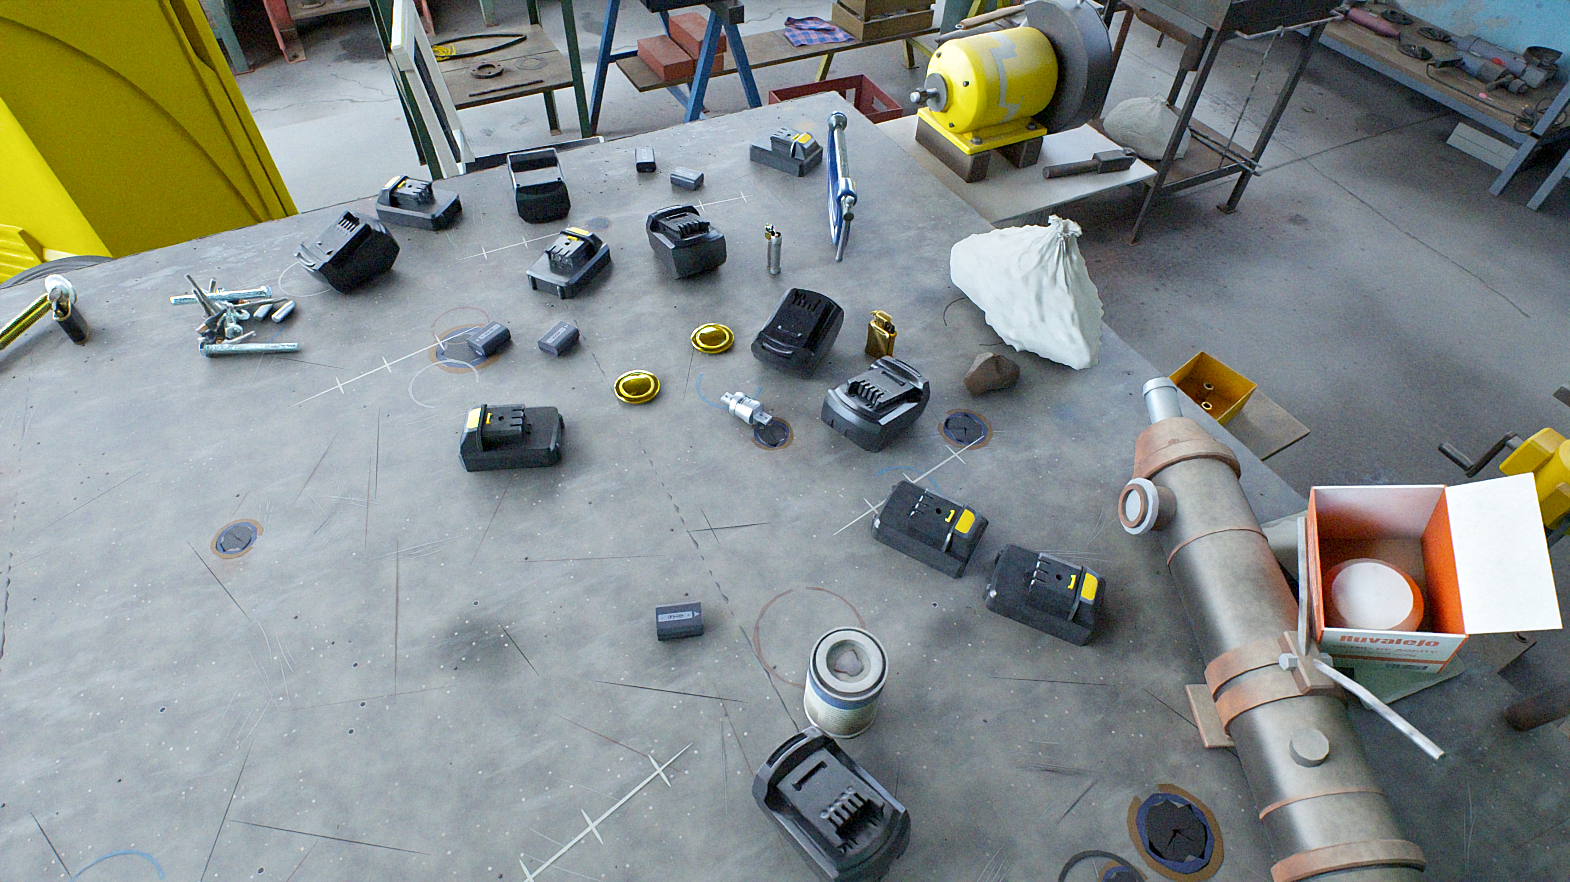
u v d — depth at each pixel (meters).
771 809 0.650
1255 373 2.458
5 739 0.700
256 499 0.881
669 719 0.738
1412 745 0.740
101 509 0.865
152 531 0.849
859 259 1.197
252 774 0.691
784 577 0.840
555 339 1.036
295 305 1.085
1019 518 0.899
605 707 0.743
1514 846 0.681
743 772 0.709
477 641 0.782
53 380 0.988
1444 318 2.670
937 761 0.721
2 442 0.921
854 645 0.705
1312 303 2.694
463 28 3.876
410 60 1.716
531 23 2.938
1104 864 0.668
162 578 0.813
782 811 0.648
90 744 0.701
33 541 0.835
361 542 0.850
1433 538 0.716
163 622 0.781
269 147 3.128
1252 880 0.662
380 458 0.925
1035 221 2.624
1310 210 3.070
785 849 0.669
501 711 0.737
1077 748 0.732
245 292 1.068
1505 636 1.824
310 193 2.927
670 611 0.789
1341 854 0.582
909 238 1.236
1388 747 0.738
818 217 1.265
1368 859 0.574
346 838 0.661
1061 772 0.717
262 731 0.716
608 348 1.056
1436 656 0.676
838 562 0.854
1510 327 2.653
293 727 0.720
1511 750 0.738
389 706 0.736
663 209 1.175
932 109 1.412
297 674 0.752
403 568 0.832
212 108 2.145
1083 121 1.471
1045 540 0.880
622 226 1.232
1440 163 3.358
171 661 0.755
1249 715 0.679
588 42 3.806
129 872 0.636
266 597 0.804
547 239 1.205
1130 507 0.839
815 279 1.162
